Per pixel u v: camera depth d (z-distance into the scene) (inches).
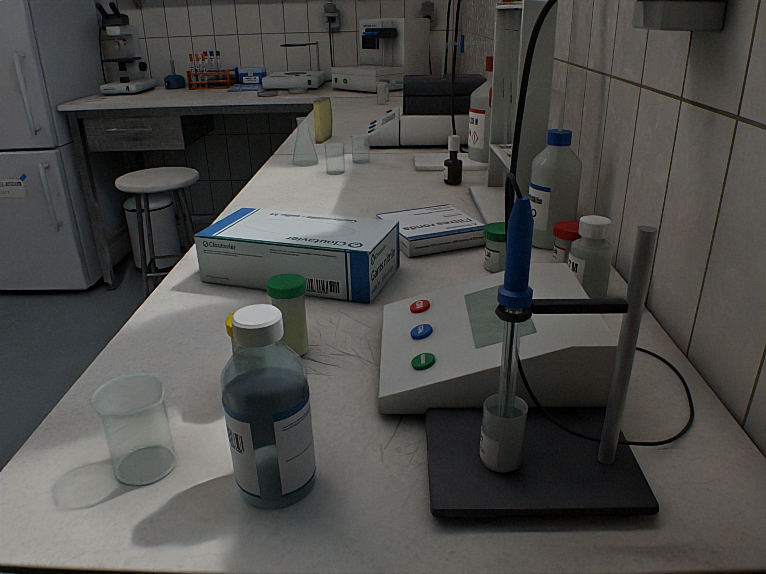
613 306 15.46
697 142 23.41
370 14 115.97
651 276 28.13
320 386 22.72
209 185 131.28
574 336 19.90
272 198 45.65
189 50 119.36
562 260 31.93
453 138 46.79
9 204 105.91
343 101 94.09
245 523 16.63
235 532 16.34
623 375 16.31
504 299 15.33
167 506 17.22
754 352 19.60
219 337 26.28
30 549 15.73
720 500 16.97
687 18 20.99
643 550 15.49
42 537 16.11
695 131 23.55
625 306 15.46
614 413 16.87
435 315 24.26
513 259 14.89
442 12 115.54
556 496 16.52
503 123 43.77
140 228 97.73
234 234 30.45
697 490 17.37
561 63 43.59
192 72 114.15
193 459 19.07
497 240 31.08
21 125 99.82
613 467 17.51
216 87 115.18
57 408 21.60
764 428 18.98
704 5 20.78
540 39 33.69
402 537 16.12
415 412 20.60
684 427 20.08
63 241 108.79
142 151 128.30
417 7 115.26
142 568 15.24
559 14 43.80
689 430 19.93
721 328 21.75
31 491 17.73
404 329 24.05
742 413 20.30
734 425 20.09
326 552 15.70
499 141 44.33
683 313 24.83
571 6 40.62
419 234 34.43
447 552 15.64
